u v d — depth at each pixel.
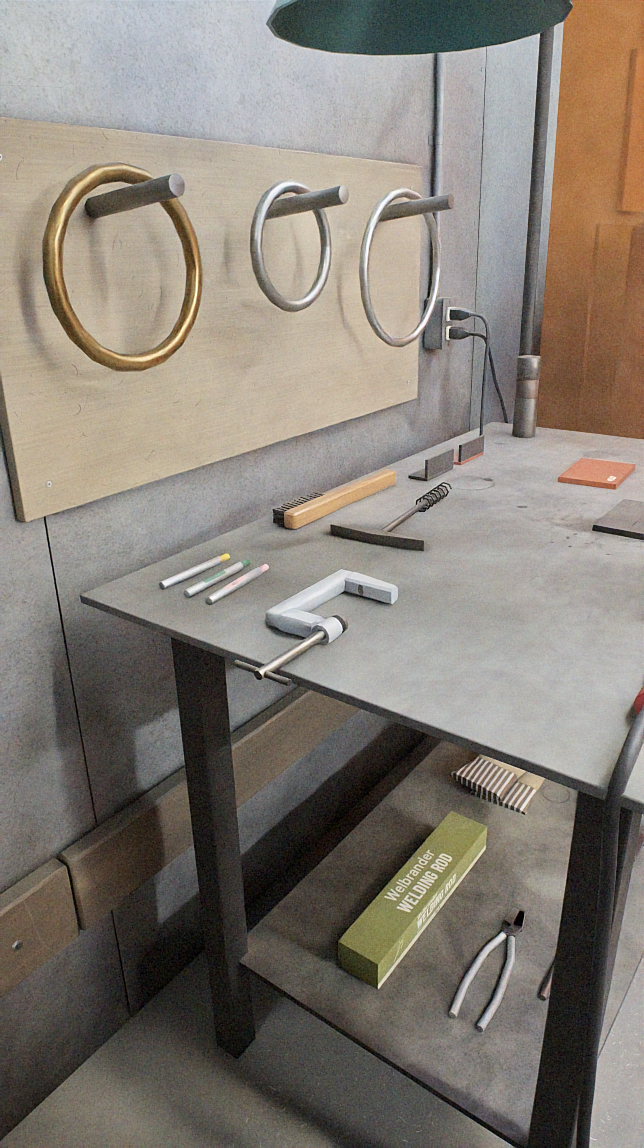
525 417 1.670
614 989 1.156
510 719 0.695
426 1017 1.124
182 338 1.010
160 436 1.104
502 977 1.170
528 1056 1.063
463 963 1.209
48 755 1.090
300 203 1.114
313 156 1.233
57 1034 1.221
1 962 1.053
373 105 1.360
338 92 1.279
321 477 1.476
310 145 1.253
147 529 1.150
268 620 0.872
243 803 1.436
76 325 0.879
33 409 0.932
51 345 0.933
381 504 1.279
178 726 1.299
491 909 1.307
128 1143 1.165
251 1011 1.289
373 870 1.398
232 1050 1.285
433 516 1.217
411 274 1.537
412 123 1.466
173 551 1.203
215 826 1.098
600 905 0.646
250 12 1.092
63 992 1.212
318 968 1.208
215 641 0.848
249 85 1.121
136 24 0.951
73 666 1.093
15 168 0.848
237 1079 1.257
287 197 1.135
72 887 1.142
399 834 1.482
